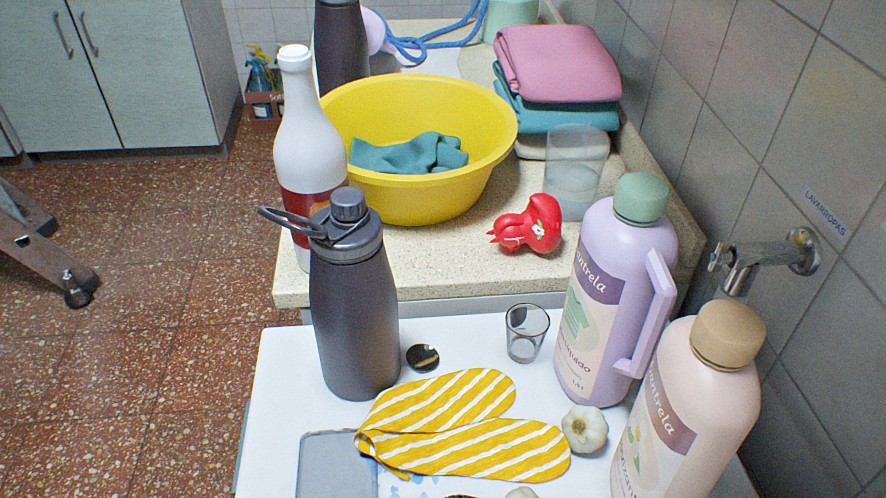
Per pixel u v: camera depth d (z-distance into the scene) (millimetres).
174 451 1529
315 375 686
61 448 1530
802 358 615
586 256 556
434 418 639
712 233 774
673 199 817
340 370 625
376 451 588
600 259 532
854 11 523
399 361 671
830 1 550
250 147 2602
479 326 745
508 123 847
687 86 816
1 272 2000
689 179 825
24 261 1733
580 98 895
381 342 609
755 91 668
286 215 505
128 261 2051
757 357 692
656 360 468
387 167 888
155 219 2223
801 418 621
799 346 618
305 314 773
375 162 924
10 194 1982
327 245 525
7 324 1833
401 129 985
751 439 713
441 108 965
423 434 625
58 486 1455
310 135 639
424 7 2681
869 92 511
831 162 560
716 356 403
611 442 629
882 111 499
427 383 677
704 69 771
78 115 2276
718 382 408
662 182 518
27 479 1467
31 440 1545
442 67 1222
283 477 593
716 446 422
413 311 788
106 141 2360
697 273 818
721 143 741
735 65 703
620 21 1031
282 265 777
